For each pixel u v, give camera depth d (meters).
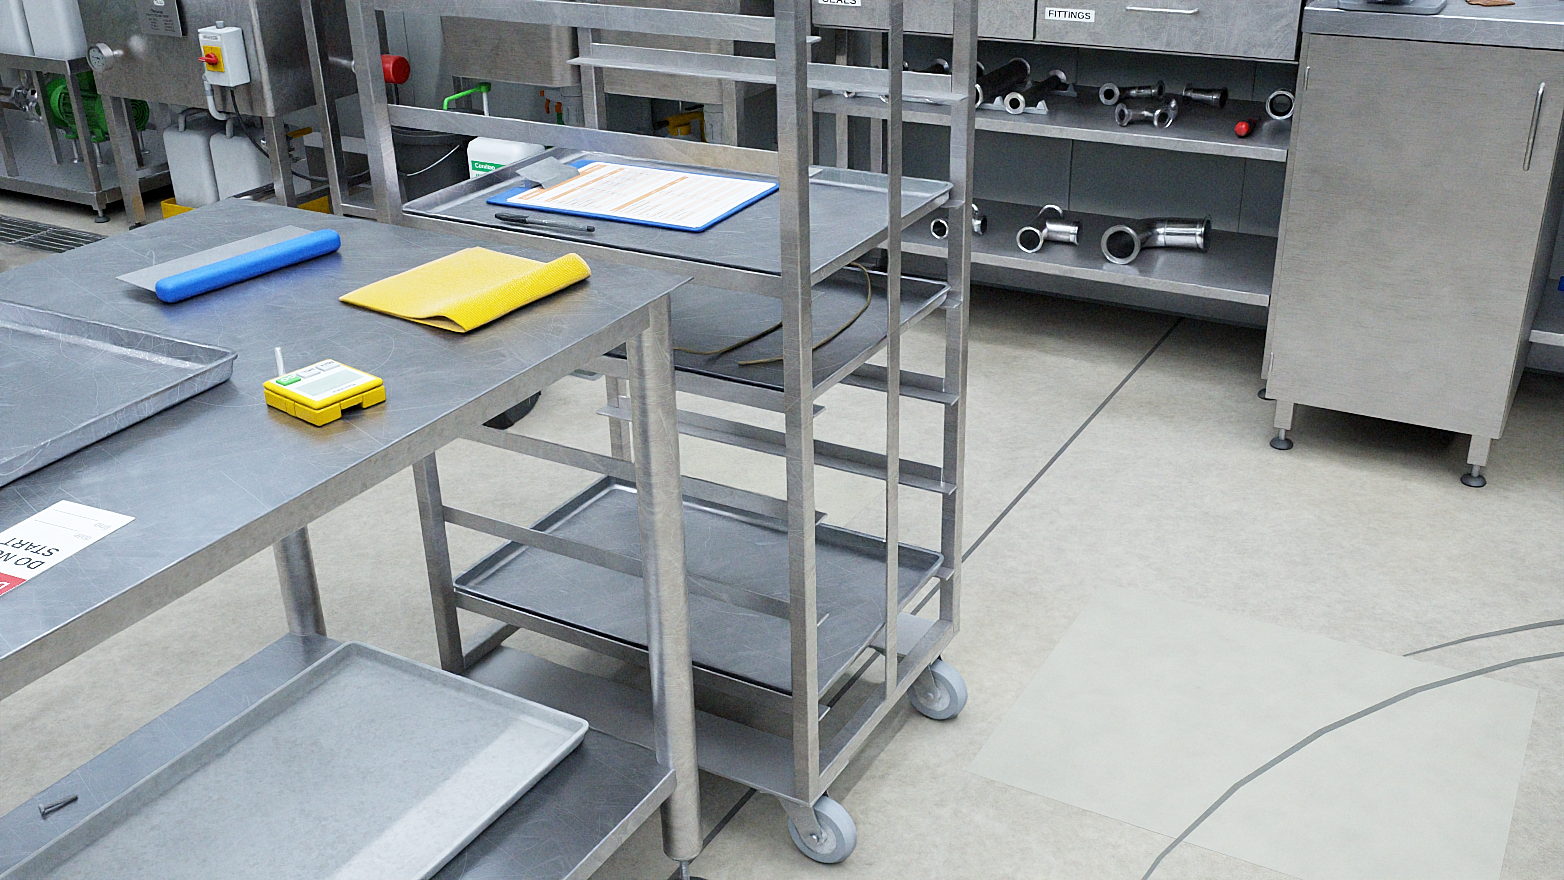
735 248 1.817
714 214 1.930
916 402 3.378
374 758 1.840
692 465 3.118
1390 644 2.456
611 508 2.415
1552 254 3.299
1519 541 2.747
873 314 1.996
